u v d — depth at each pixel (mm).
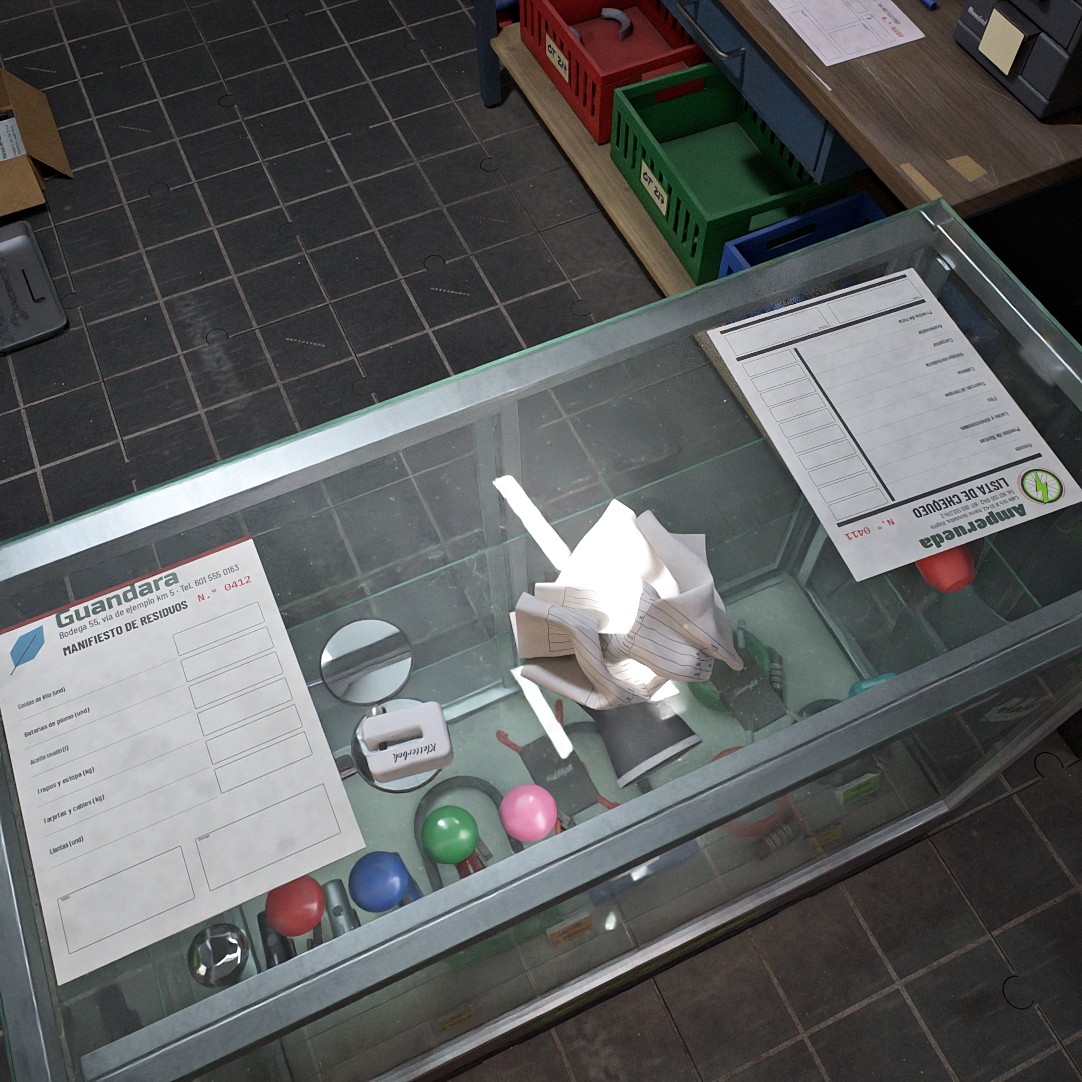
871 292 969
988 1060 1496
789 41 1267
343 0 2780
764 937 1585
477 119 2532
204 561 837
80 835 729
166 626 809
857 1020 1525
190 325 2219
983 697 792
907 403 904
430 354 2167
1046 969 1555
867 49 1256
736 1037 1517
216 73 2638
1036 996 1537
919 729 786
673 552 765
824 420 897
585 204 2379
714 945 1581
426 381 2132
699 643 745
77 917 701
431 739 734
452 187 2415
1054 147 1165
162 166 2469
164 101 2587
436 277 2275
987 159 1158
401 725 740
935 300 963
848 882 1623
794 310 960
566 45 2147
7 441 2076
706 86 2114
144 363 2169
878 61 1245
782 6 1301
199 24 2740
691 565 758
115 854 722
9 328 2223
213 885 710
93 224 2376
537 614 736
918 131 1183
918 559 828
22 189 2349
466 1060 1399
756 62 1378
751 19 1304
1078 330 1826
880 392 911
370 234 2344
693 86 2175
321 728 765
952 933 1583
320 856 719
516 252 2308
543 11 2191
